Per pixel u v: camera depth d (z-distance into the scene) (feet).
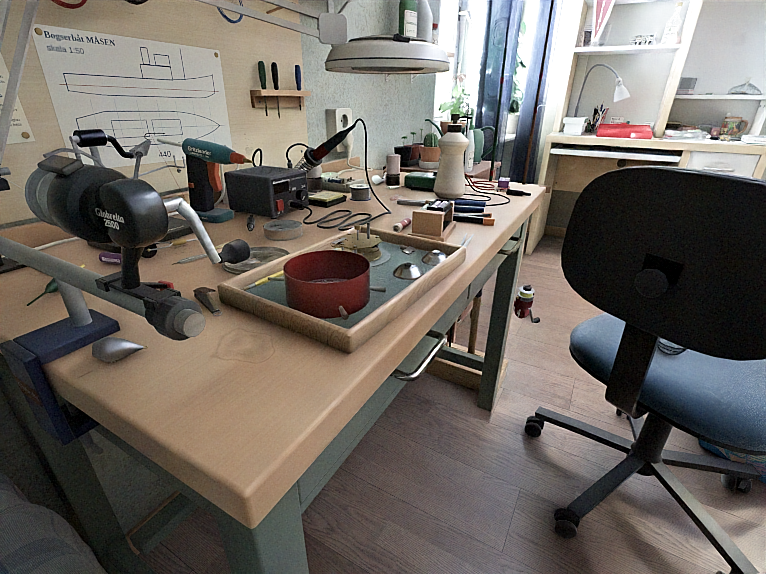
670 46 6.757
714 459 3.318
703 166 6.607
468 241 2.004
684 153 6.654
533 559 2.919
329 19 1.754
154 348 1.160
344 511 3.253
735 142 6.564
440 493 3.408
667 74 7.581
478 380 4.548
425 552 2.961
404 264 1.618
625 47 7.061
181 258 1.810
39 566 1.225
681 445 3.894
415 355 1.724
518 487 3.466
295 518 1.108
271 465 0.795
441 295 1.499
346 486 3.464
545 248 9.049
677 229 1.992
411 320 1.318
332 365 1.093
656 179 2.046
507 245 3.003
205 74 2.528
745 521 3.185
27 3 1.387
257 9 2.752
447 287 1.555
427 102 5.490
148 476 2.892
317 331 1.180
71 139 1.682
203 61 2.496
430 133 4.497
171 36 2.294
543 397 4.518
